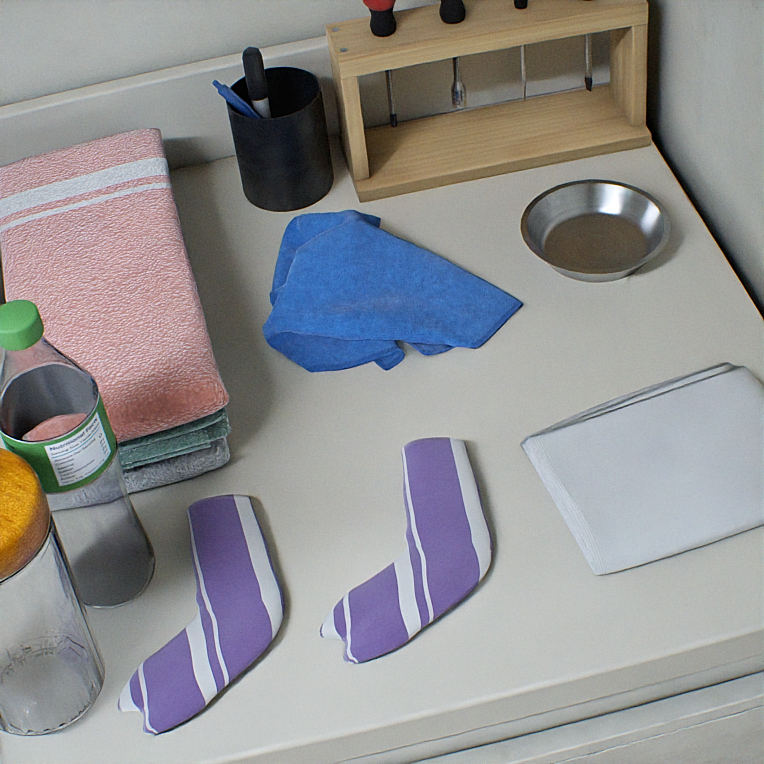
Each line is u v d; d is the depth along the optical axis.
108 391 0.973
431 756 0.915
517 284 1.143
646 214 1.169
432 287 1.127
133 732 0.880
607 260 1.150
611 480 0.958
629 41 1.201
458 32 1.159
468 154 1.250
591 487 0.955
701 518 0.930
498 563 0.948
